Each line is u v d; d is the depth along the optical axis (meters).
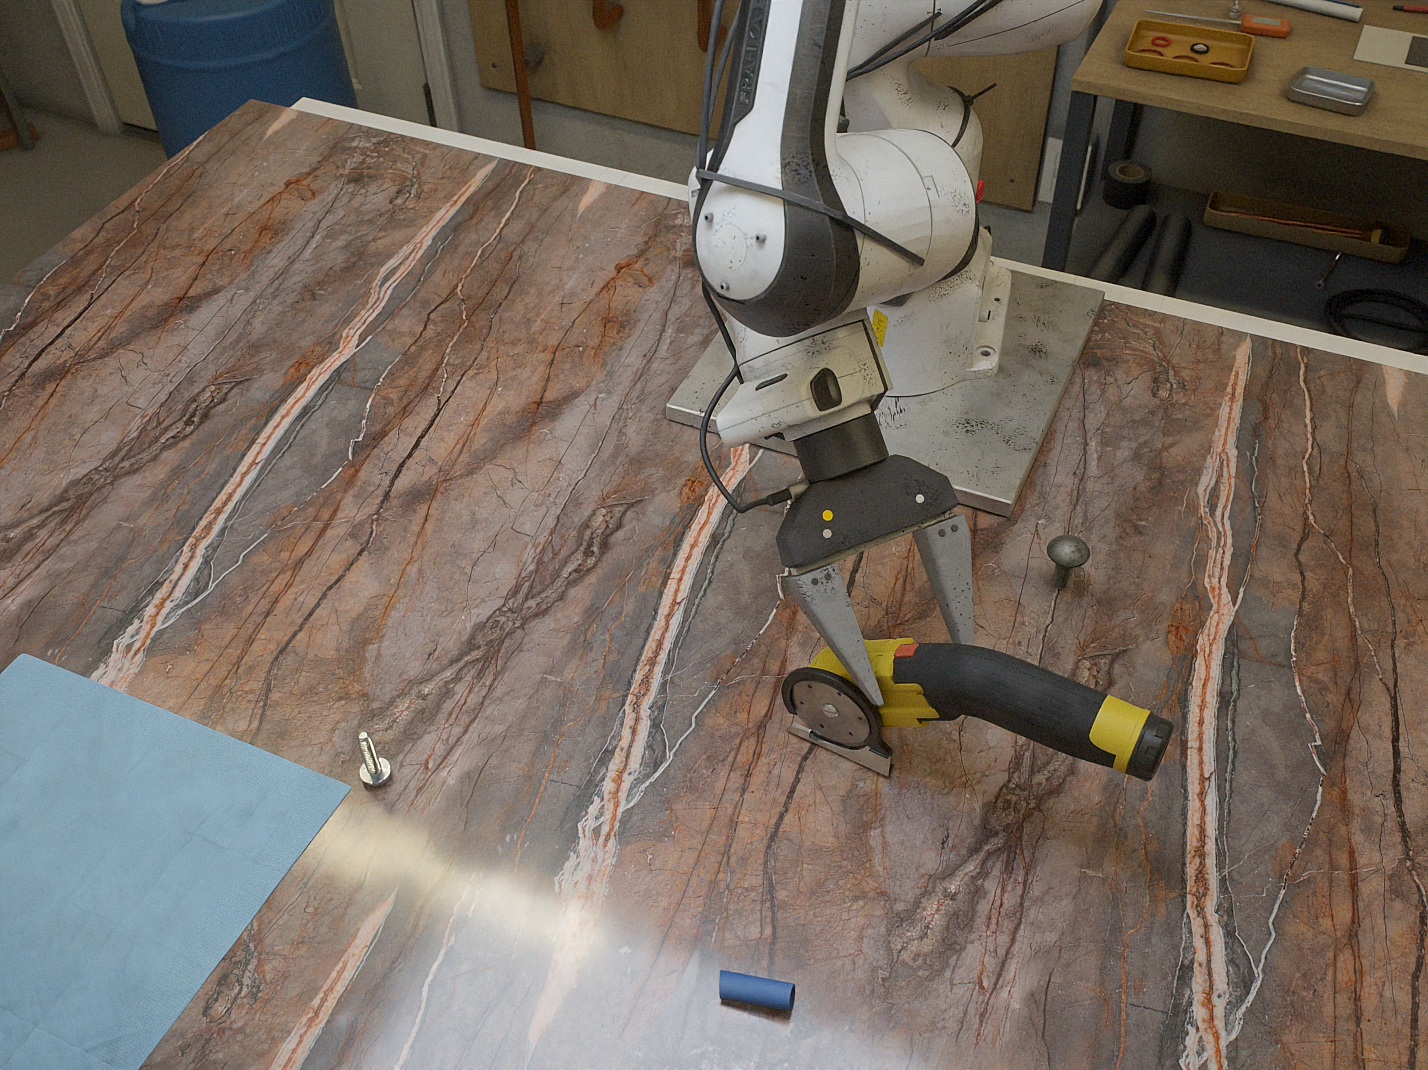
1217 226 2.137
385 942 0.876
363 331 1.309
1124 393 1.223
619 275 1.362
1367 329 1.964
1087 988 0.844
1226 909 0.878
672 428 1.205
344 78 2.499
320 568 1.100
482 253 1.393
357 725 0.993
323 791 0.954
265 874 0.910
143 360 1.287
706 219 0.737
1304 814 0.924
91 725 0.997
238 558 1.110
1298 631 1.032
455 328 1.309
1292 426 1.188
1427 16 1.862
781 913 0.883
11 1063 0.826
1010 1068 0.811
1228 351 1.259
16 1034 0.838
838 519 0.872
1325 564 1.078
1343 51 1.801
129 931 0.883
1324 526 1.106
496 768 0.965
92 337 1.313
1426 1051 0.812
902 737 0.975
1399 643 1.022
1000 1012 0.835
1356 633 1.030
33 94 3.359
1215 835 0.915
